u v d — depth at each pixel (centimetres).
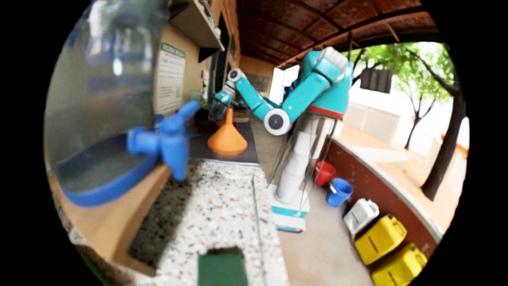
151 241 11.1
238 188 29.3
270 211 21.7
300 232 79.2
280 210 85.1
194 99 103.9
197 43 74.1
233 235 17.5
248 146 51.9
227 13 121.5
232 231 18.3
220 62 215.1
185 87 80.7
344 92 42.6
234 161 40.0
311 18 144.4
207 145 46.9
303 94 37.8
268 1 132.1
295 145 75.3
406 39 43.3
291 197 84.8
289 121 41.2
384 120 542.5
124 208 6.7
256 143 242.7
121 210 6.3
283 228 81.3
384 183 69.8
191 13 32.4
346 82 40.9
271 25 212.1
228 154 43.5
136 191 9.3
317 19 137.1
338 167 141.6
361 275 30.1
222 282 7.8
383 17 44.1
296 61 411.8
